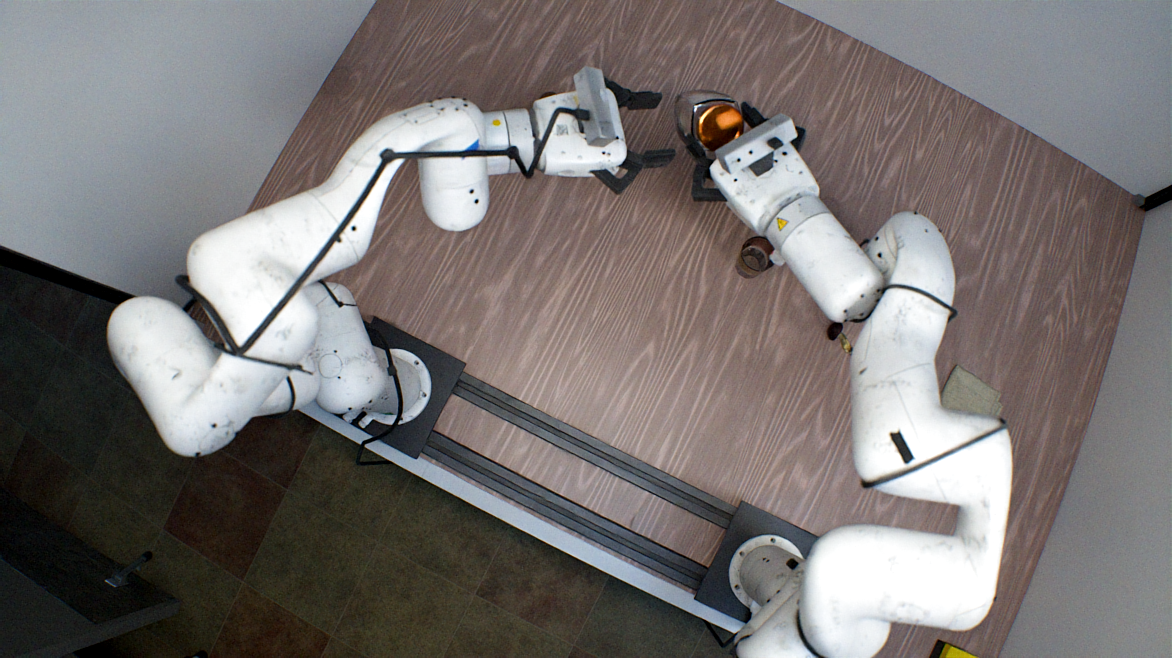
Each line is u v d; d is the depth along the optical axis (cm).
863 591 58.5
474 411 124.4
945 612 57.4
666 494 117.8
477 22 136.5
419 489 200.0
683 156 131.4
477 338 126.4
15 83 70.0
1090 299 126.4
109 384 205.6
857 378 68.1
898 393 62.6
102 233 96.3
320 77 133.0
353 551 197.3
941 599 57.2
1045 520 119.8
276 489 200.3
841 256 75.1
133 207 100.4
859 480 121.7
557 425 119.8
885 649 116.8
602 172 87.1
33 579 157.3
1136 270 125.8
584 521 118.0
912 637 117.0
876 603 58.5
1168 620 81.3
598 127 79.2
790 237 78.8
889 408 61.7
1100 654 91.2
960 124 132.3
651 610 194.1
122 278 105.0
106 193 93.5
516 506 121.7
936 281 69.9
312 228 65.2
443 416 124.3
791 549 114.6
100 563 188.3
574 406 124.3
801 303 126.8
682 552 120.2
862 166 130.9
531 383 125.1
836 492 121.4
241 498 199.9
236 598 195.2
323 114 133.7
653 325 126.5
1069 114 120.9
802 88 133.6
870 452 60.8
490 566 196.5
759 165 81.1
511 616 194.2
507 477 118.6
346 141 132.7
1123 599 92.3
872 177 130.5
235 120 114.8
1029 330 125.6
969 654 111.2
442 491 199.9
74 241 91.3
